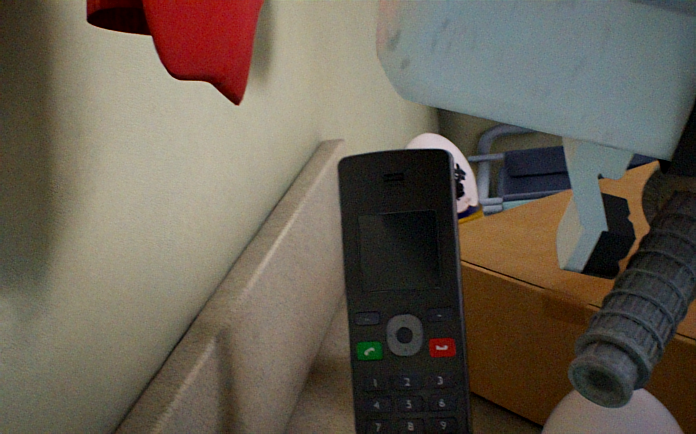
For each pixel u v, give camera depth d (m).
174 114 0.566
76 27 0.458
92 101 0.467
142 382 0.495
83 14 0.466
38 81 0.420
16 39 0.405
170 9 0.335
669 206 0.324
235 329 0.567
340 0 1.050
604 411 0.404
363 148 1.107
